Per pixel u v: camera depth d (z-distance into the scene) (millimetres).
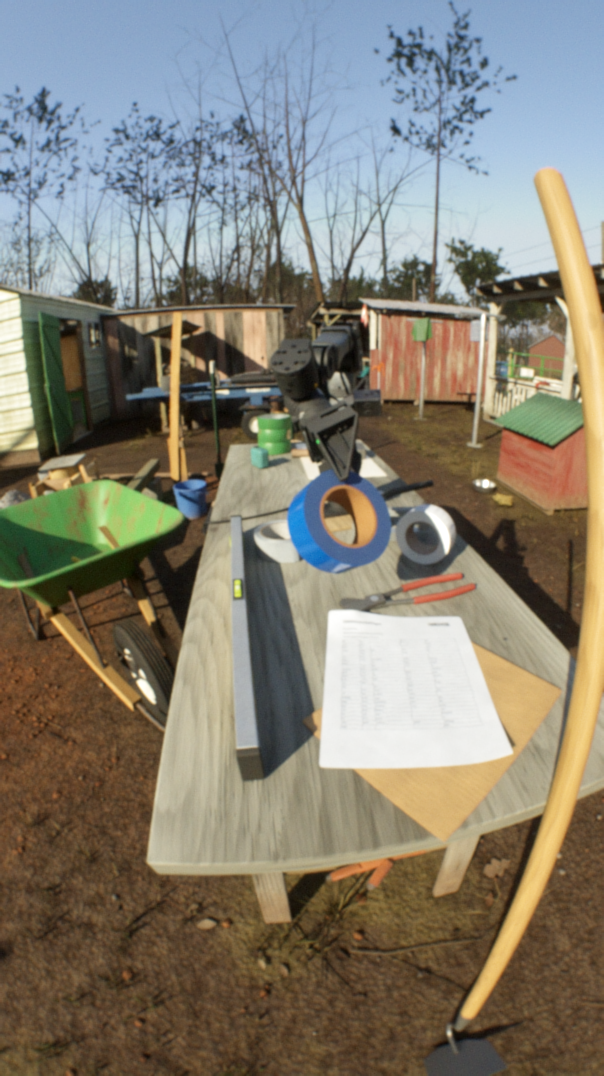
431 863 825
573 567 2191
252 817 339
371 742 422
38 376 4642
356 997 509
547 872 303
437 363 8107
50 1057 262
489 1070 274
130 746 1179
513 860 790
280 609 669
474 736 417
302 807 351
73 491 1766
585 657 288
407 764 391
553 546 2446
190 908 711
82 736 1191
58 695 1352
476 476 3818
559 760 307
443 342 7922
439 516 750
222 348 7263
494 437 5572
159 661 1120
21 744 1111
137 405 7490
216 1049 380
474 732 422
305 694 497
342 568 514
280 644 588
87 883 724
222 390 5434
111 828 895
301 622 636
